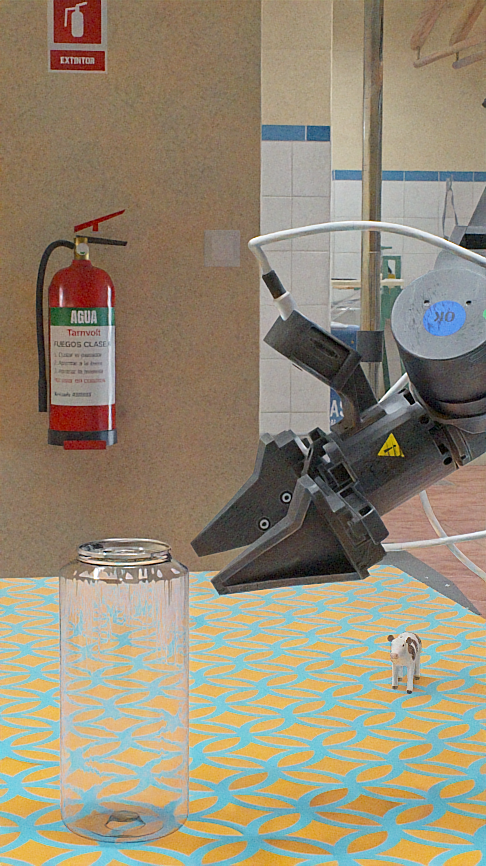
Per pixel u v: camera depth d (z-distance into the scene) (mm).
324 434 989
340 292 9755
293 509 934
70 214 3784
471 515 7566
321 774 1104
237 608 1623
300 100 6395
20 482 3828
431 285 943
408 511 7677
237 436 3895
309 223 6449
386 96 9678
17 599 1661
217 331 3863
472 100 9758
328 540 947
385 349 9702
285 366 6492
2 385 3800
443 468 980
